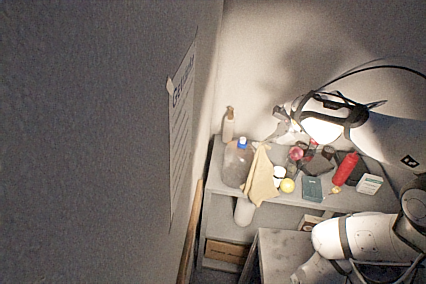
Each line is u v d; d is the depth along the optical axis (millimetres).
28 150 104
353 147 1462
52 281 134
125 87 195
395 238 586
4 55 87
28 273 115
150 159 296
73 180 141
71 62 124
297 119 797
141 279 334
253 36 1171
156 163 327
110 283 221
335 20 1082
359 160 1377
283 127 999
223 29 1171
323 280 873
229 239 1468
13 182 99
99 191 176
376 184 1201
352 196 1232
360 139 634
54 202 127
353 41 1121
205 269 1796
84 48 133
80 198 151
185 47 405
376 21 1062
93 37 140
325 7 1058
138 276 316
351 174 1294
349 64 1184
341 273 814
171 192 467
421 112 1275
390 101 1263
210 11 667
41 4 100
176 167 483
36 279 121
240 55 1233
